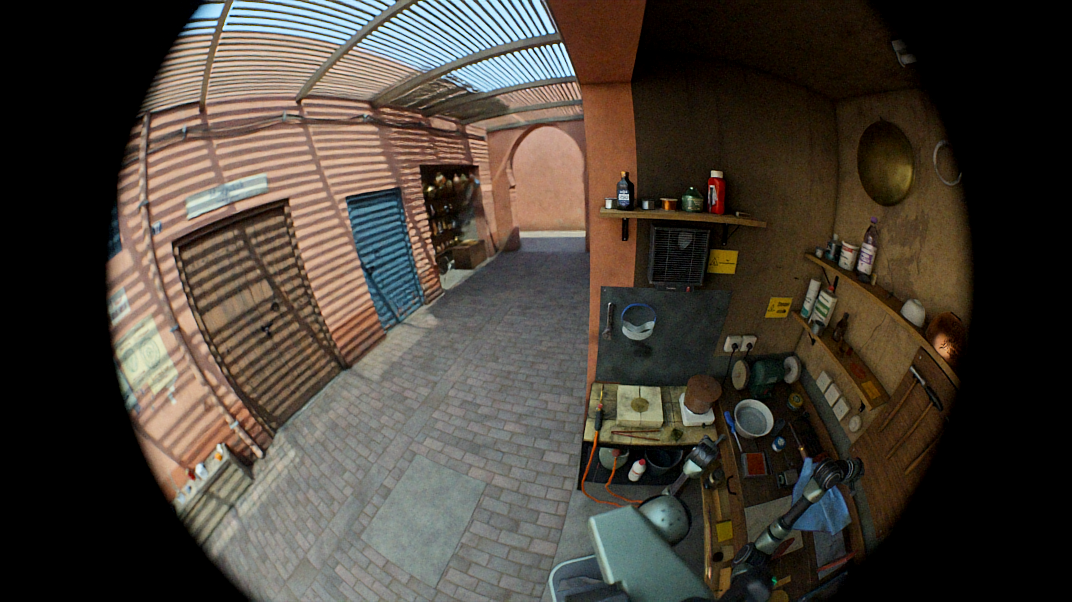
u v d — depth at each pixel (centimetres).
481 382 238.6
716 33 38.3
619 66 58.4
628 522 28.2
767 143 62.3
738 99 59.6
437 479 134.1
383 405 200.3
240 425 80.3
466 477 138.6
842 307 54.2
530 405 207.8
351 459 133.2
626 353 119.5
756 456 57.8
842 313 53.8
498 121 514.7
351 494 102.3
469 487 130.7
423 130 357.6
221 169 72.0
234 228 103.8
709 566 42.6
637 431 95.6
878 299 25.5
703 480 96.4
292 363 171.2
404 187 340.1
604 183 91.5
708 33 40.0
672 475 109.6
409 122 321.1
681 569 15.8
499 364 264.6
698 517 85.4
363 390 215.8
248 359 115.8
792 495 33.3
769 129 59.3
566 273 506.7
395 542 77.5
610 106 78.2
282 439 121.4
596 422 102.7
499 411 202.4
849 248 45.3
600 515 30.8
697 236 87.3
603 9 29.7
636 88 72.1
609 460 119.1
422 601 40.8
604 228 98.8
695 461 52.7
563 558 80.3
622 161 86.0
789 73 39.2
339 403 191.1
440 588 53.6
